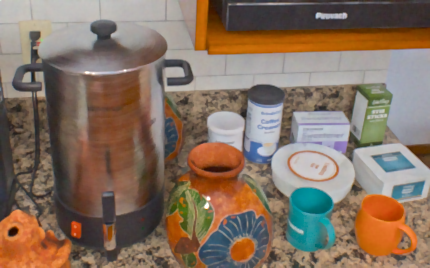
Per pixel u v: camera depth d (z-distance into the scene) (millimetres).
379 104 1294
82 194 905
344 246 1042
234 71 1364
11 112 1297
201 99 1369
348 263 1003
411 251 978
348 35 931
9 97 1292
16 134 1325
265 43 884
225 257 876
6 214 1029
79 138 856
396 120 1530
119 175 891
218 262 879
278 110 1214
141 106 859
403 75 1467
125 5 1241
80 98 823
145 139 892
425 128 1561
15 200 1108
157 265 978
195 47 886
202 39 882
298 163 1179
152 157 924
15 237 782
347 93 1436
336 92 1429
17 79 870
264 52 891
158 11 1260
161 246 1020
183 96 1357
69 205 931
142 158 903
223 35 905
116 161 877
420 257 1025
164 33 1287
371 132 1327
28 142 1302
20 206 1100
